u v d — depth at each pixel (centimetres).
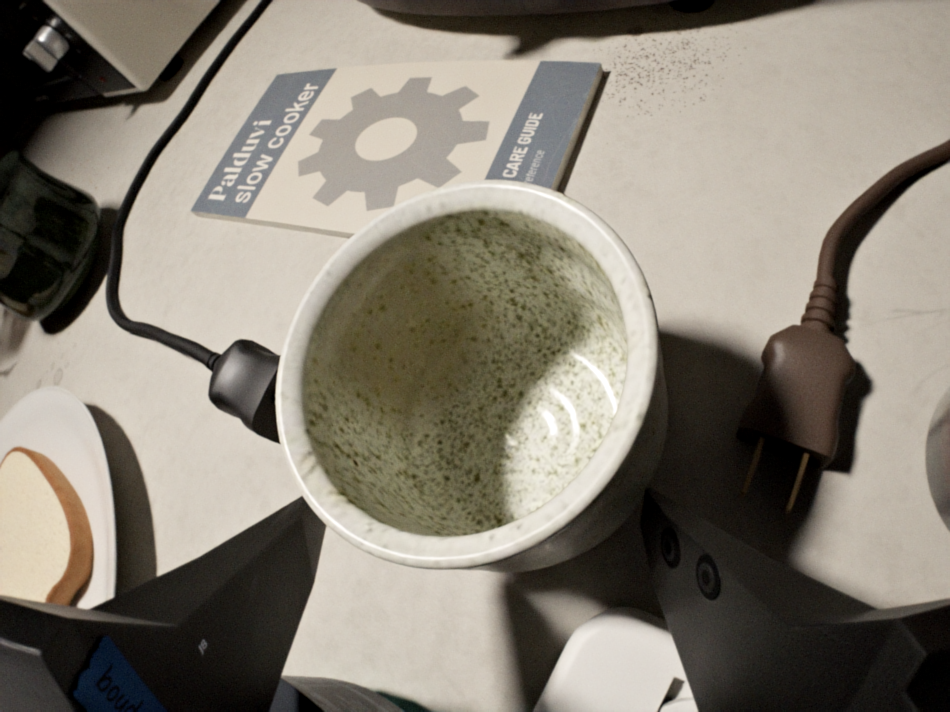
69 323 29.4
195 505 20.5
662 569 10.7
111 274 28.1
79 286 28.8
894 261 14.7
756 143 17.8
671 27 21.2
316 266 22.7
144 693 5.6
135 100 38.6
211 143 30.2
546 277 14.5
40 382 28.6
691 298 16.7
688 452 15.1
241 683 8.0
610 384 15.9
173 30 33.6
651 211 18.3
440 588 16.1
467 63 23.6
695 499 14.6
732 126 18.4
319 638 16.7
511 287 15.7
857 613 6.6
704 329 16.2
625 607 13.5
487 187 11.7
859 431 13.6
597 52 22.0
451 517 15.5
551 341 17.0
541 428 16.2
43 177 26.0
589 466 9.1
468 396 17.3
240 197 25.7
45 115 50.6
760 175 17.3
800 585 7.6
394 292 14.2
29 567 20.4
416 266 13.8
